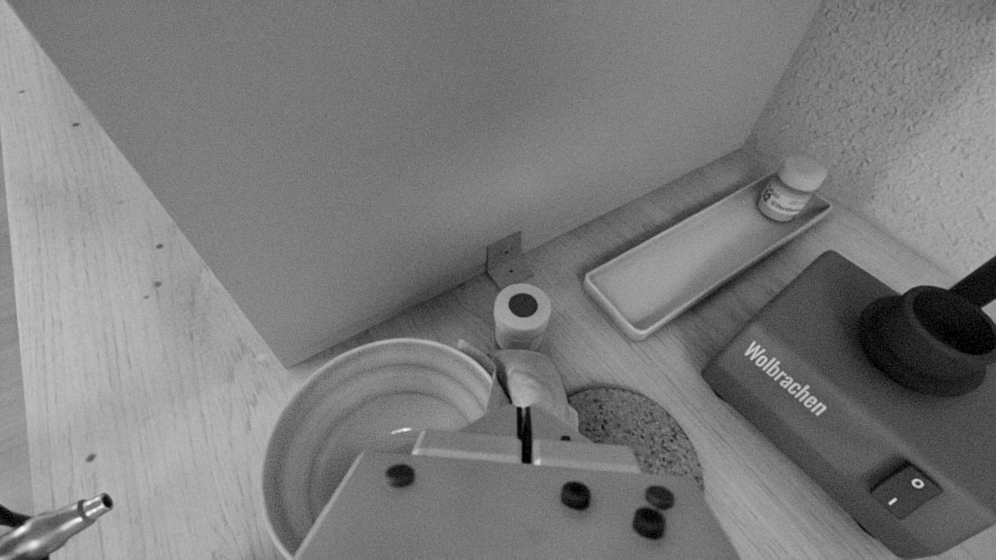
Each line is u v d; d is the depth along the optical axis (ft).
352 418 0.772
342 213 0.736
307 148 0.624
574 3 0.721
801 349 0.815
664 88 1.031
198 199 0.584
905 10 1.175
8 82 1.433
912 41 1.190
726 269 1.182
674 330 1.063
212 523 0.752
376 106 0.641
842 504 0.810
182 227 0.597
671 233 1.227
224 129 0.545
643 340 1.039
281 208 0.664
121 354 0.918
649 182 1.315
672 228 1.209
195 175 0.562
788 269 1.213
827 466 0.795
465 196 0.885
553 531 0.274
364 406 0.782
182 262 1.067
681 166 1.367
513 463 0.339
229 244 0.655
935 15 1.134
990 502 0.676
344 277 0.841
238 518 0.760
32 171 1.207
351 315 0.930
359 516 0.271
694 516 0.300
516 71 0.746
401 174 0.753
